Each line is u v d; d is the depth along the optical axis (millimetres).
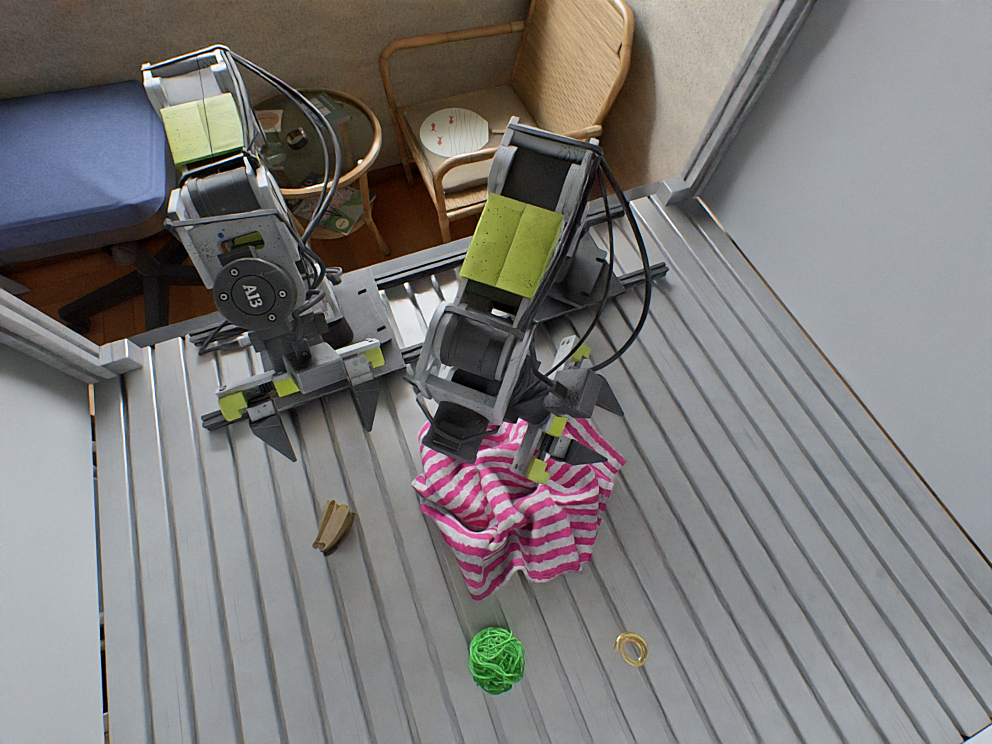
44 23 1117
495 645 492
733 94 687
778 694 530
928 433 616
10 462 500
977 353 533
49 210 1022
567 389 401
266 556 576
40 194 1028
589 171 377
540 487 574
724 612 564
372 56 1464
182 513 595
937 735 516
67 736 456
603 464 628
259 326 345
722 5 926
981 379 538
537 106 1520
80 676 492
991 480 564
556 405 403
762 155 709
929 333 574
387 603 557
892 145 543
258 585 572
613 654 541
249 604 553
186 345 713
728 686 541
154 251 1716
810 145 634
